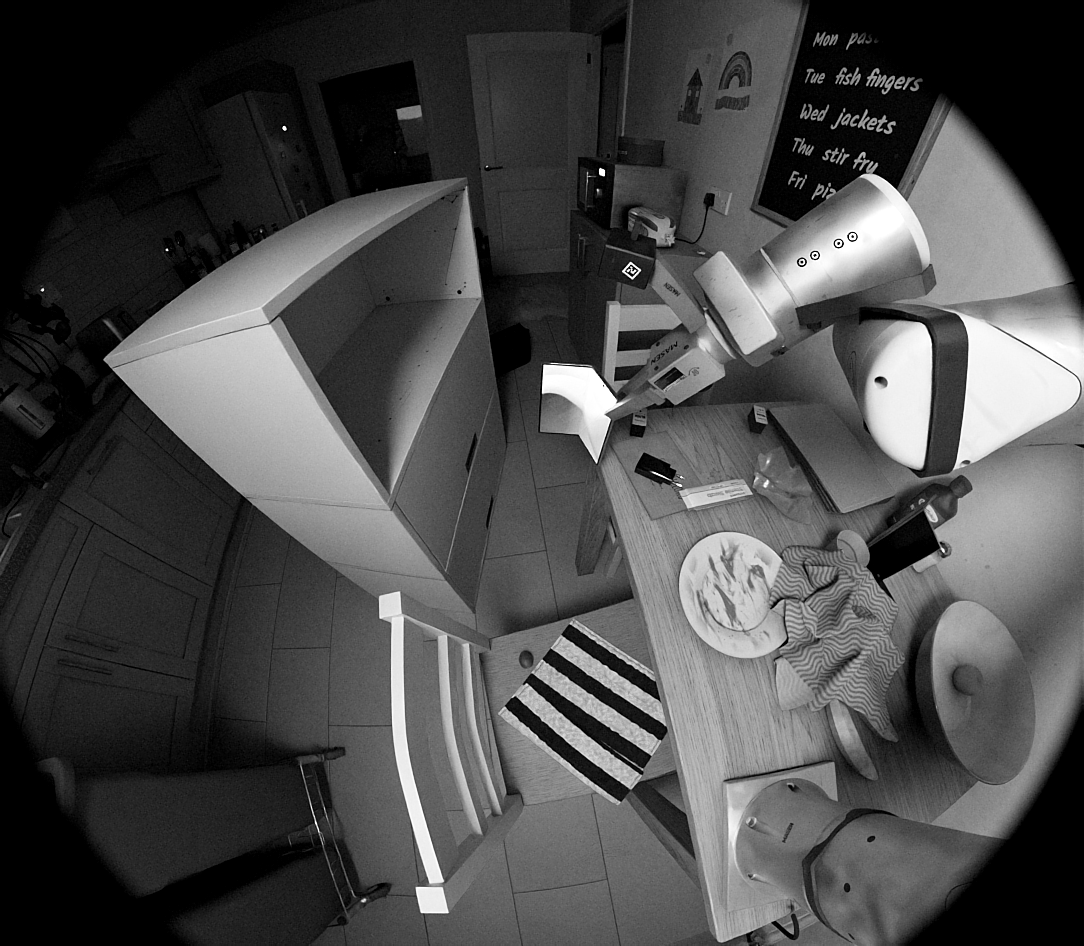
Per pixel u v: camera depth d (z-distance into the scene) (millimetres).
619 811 834
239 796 493
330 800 827
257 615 1185
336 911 505
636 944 579
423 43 1352
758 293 236
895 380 133
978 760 245
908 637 407
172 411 374
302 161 1516
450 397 825
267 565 1316
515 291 2551
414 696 374
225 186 1250
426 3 1102
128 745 544
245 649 1101
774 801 288
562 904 670
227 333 268
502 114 1664
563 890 697
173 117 716
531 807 852
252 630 1148
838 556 417
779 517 551
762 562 492
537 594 1251
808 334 245
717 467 614
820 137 457
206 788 427
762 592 473
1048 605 258
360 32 1172
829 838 187
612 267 261
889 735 314
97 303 803
